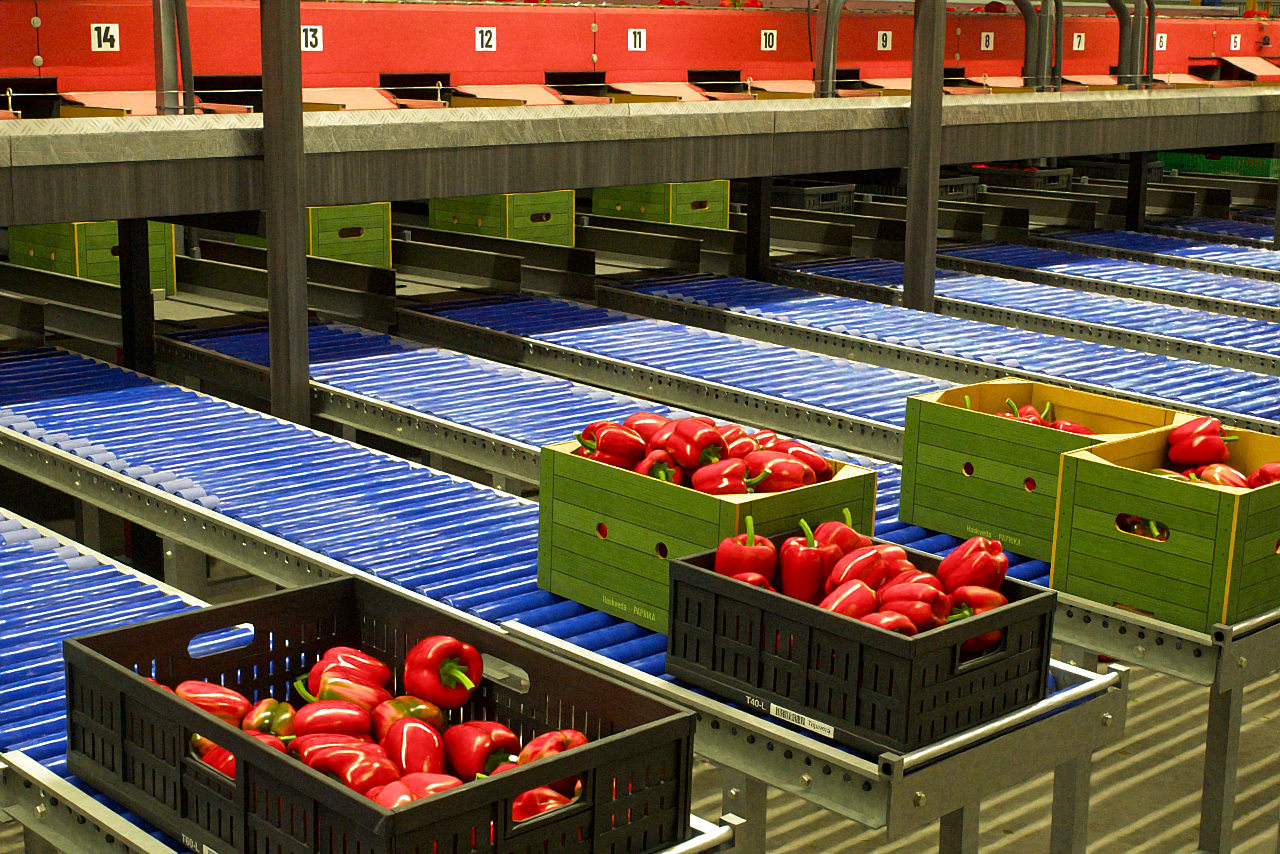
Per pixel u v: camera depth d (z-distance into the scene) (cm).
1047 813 435.1
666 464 275.0
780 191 739.7
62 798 213.1
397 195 451.6
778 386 445.2
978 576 245.6
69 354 455.9
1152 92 774.8
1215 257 693.7
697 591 251.4
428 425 407.8
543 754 207.2
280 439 381.0
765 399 437.0
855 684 233.0
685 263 622.3
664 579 273.0
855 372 464.1
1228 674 278.7
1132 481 287.2
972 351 496.1
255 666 256.8
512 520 333.6
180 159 410.7
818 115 549.4
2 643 264.0
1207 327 549.1
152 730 205.4
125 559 627.8
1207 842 336.0
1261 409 438.9
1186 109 684.7
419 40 673.0
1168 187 862.4
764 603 242.0
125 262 471.6
